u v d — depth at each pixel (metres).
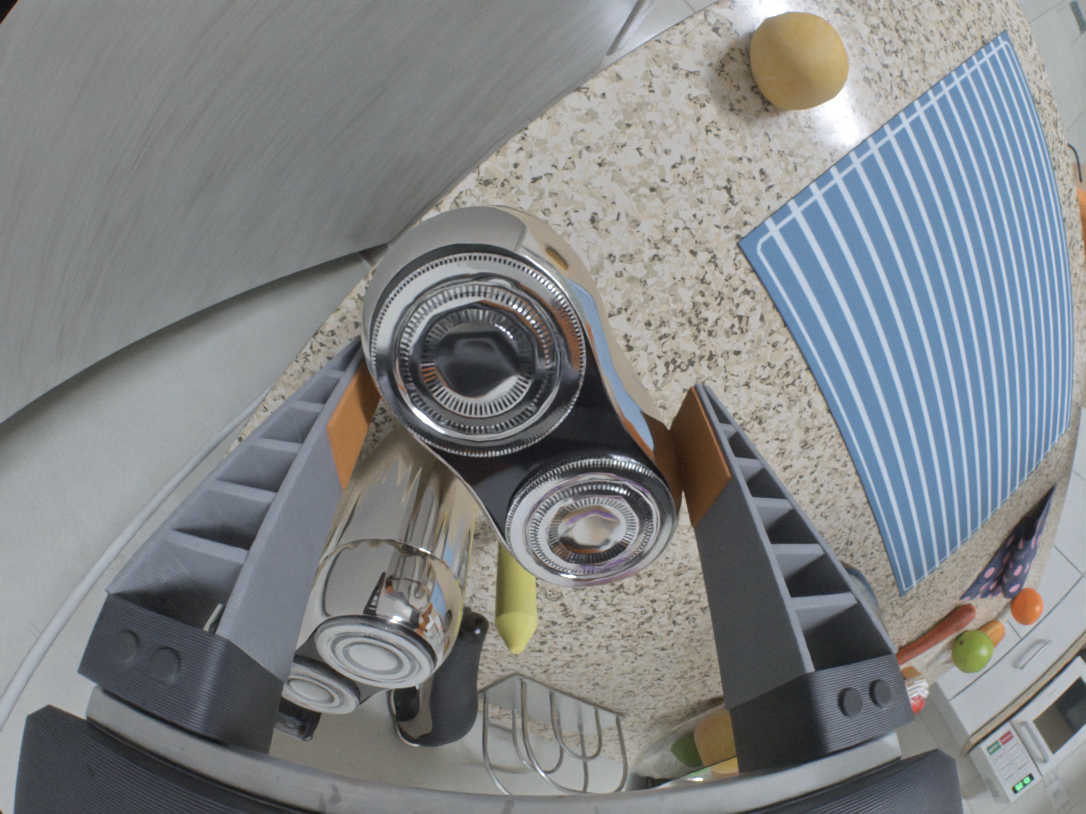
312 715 0.144
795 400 0.215
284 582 0.054
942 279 0.184
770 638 0.057
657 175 0.162
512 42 0.312
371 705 0.282
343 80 0.189
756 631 0.060
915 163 0.154
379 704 0.288
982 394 0.224
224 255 0.250
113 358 0.245
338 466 0.074
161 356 0.295
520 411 0.072
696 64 0.139
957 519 0.284
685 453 0.097
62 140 0.061
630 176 0.162
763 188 0.165
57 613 0.088
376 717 0.277
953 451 0.245
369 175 0.377
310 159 0.246
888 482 0.250
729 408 0.215
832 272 0.182
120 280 0.151
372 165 0.358
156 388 0.277
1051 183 0.149
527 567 0.088
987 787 0.662
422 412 0.071
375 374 0.067
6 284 0.072
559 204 0.166
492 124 0.570
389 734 0.274
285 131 0.189
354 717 0.262
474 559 0.250
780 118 0.150
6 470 0.128
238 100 0.132
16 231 0.064
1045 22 0.446
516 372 0.070
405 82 0.250
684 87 0.144
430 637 0.103
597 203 0.166
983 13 0.102
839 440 0.231
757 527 0.067
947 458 0.247
